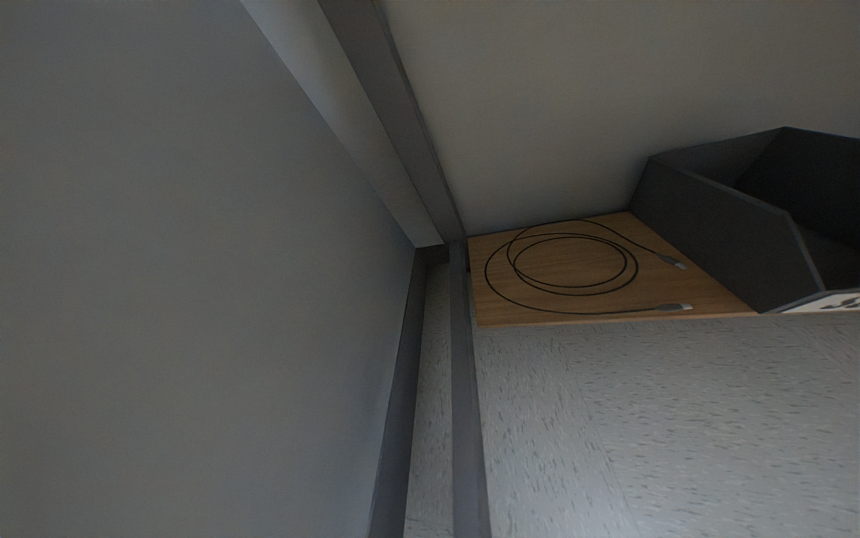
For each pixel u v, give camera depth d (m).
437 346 0.478
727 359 0.326
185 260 0.155
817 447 0.249
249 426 0.167
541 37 0.264
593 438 0.306
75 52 0.130
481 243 0.470
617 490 0.268
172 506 0.125
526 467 0.304
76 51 0.131
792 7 0.236
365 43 0.234
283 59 0.294
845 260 0.250
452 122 0.347
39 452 0.095
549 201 0.465
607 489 0.270
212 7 0.219
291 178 0.262
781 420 0.270
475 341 0.461
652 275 0.307
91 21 0.139
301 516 0.186
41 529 0.092
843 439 0.248
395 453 0.316
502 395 0.375
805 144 0.274
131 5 0.160
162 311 0.139
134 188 0.140
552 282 0.347
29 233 0.104
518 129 0.351
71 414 0.104
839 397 0.270
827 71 0.276
